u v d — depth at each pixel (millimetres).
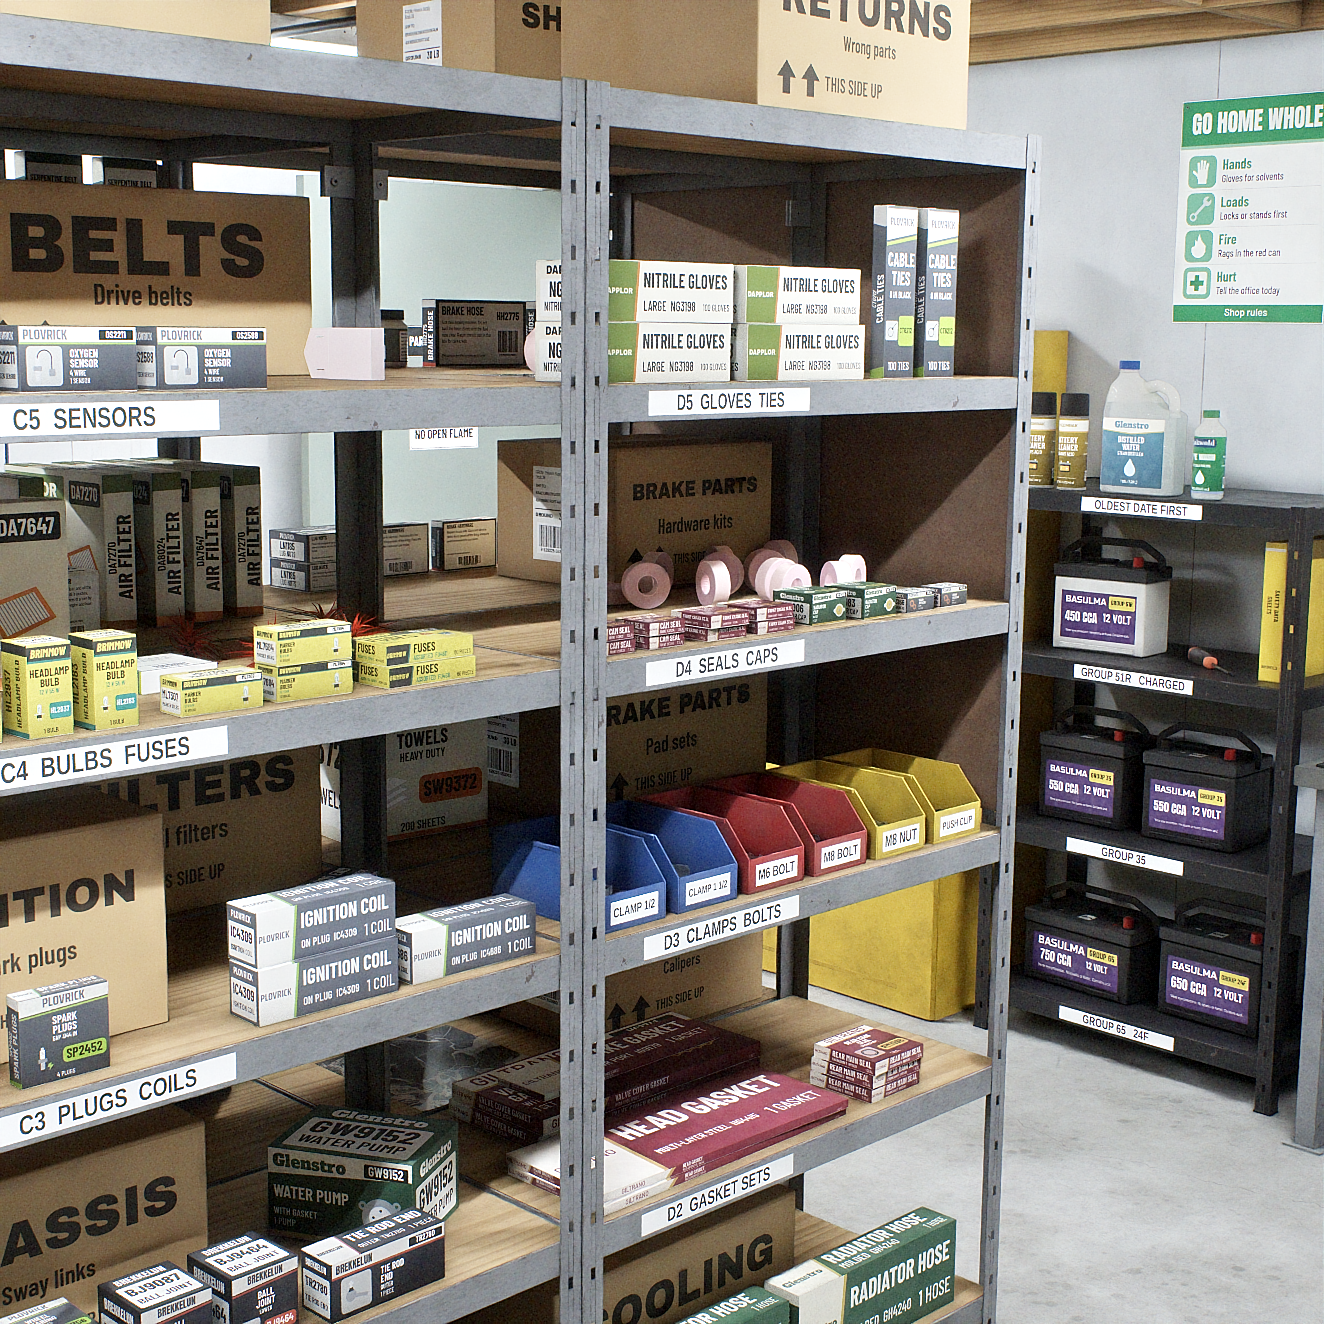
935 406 2925
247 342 2139
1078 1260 3673
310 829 2824
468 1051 3272
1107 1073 4599
